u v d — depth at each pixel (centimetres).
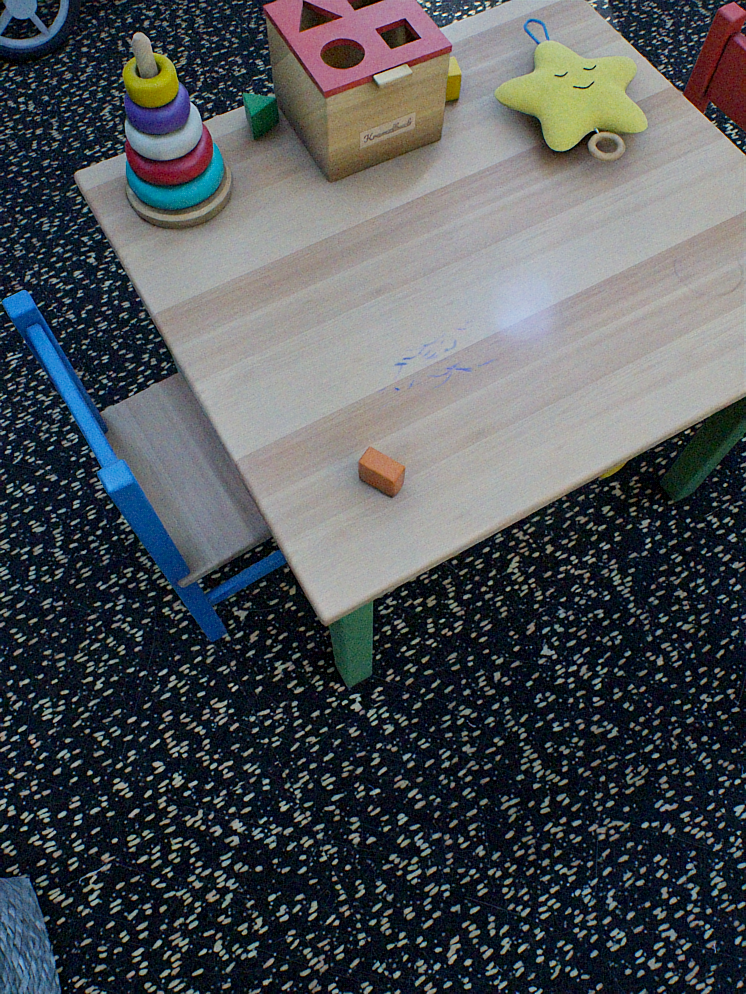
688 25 179.7
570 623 123.8
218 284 88.4
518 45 104.0
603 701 118.9
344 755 115.9
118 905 108.2
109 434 105.8
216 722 117.9
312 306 87.1
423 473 78.8
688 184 94.1
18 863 110.3
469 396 82.4
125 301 149.2
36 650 122.4
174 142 83.9
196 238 91.1
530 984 104.2
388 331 85.8
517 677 120.4
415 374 83.5
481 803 113.2
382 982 104.4
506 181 94.4
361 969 105.0
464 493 77.9
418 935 106.6
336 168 92.9
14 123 168.3
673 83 172.2
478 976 104.6
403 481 77.4
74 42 178.4
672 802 113.2
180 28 180.2
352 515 77.0
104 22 181.1
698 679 120.2
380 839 111.4
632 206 92.7
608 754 115.8
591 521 130.7
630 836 111.4
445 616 124.3
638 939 106.3
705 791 113.7
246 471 79.0
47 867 110.1
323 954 105.7
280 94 96.6
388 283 88.4
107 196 93.8
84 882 109.3
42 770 115.3
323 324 86.2
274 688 119.9
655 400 82.1
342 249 90.4
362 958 105.5
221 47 177.5
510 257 89.8
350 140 90.3
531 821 112.2
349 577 74.5
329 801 113.4
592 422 81.1
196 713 118.5
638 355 84.4
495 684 120.0
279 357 84.5
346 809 113.0
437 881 109.2
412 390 82.7
